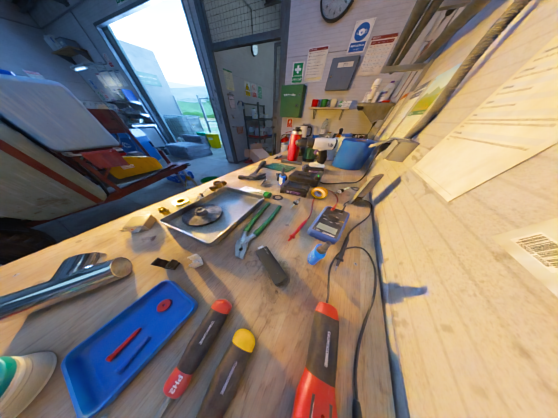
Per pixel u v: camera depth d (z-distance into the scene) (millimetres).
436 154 269
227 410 133
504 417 87
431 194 235
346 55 1275
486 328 110
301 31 1284
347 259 281
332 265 268
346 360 163
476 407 97
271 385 146
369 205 463
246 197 478
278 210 406
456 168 209
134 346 166
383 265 264
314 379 137
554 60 154
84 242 296
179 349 166
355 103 1496
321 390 132
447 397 112
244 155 3064
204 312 198
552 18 183
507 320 103
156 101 4575
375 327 190
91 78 3117
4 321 168
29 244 752
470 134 215
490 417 91
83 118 751
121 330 177
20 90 588
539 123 140
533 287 99
